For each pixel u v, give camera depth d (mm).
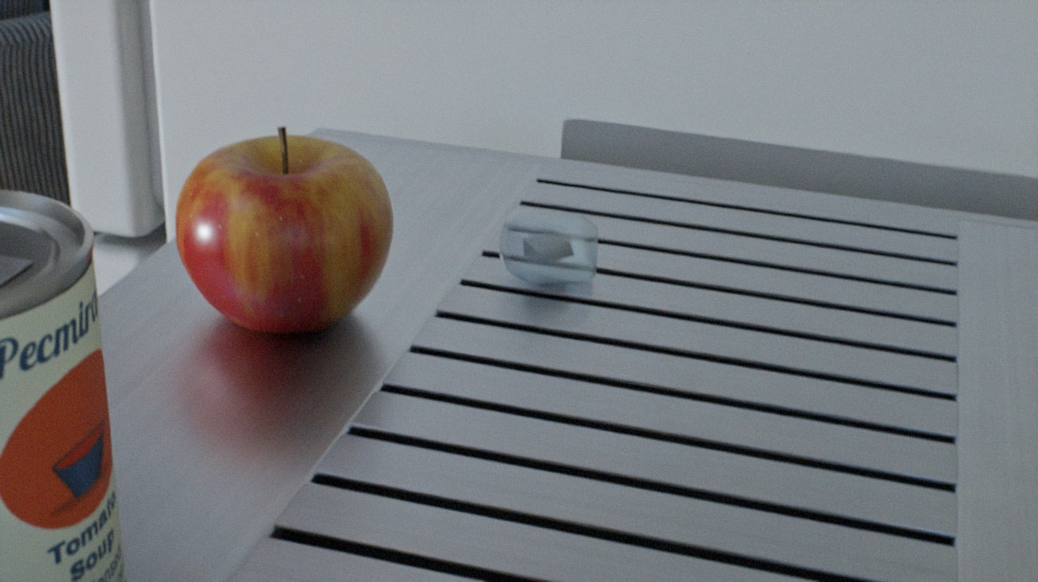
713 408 457
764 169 694
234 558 377
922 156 669
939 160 668
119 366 469
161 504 399
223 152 485
